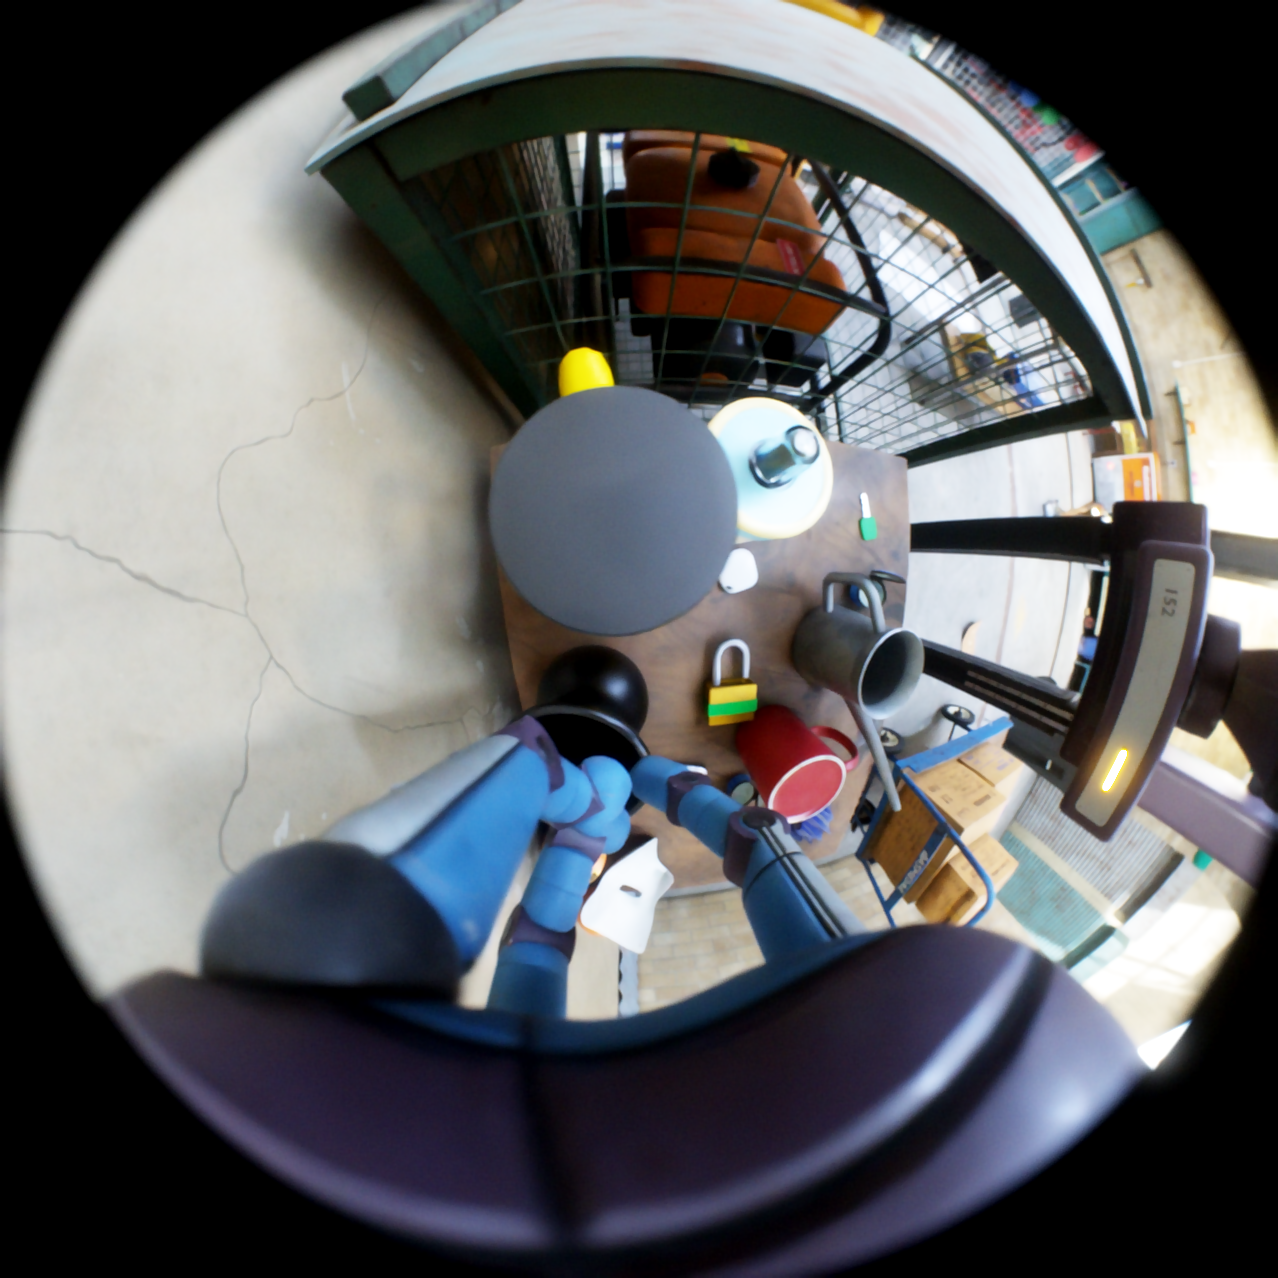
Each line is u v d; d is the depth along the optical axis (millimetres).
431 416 165
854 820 1165
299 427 64
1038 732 1083
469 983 118
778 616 271
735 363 381
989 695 395
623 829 84
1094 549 151
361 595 121
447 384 174
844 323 745
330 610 100
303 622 84
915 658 189
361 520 117
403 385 126
